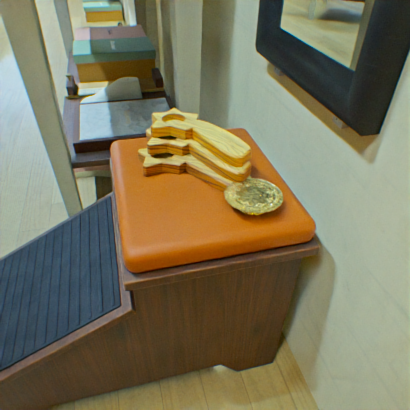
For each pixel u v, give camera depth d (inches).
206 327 24.10
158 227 18.97
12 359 21.79
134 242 18.08
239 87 33.93
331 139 20.56
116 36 63.50
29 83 32.73
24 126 62.67
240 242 18.77
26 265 27.53
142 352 24.04
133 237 18.36
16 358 21.69
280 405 27.66
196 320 23.27
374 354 19.62
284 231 19.25
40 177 50.80
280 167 27.76
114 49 56.98
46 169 52.40
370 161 17.61
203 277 20.66
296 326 29.33
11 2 28.59
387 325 18.20
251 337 26.54
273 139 28.24
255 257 19.64
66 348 20.95
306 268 26.03
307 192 24.21
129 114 46.16
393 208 16.56
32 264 27.35
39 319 23.00
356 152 18.55
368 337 19.93
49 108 34.60
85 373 23.88
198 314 22.89
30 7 29.11
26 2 28.83
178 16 32.29
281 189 21.79
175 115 24.73
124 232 18.84
